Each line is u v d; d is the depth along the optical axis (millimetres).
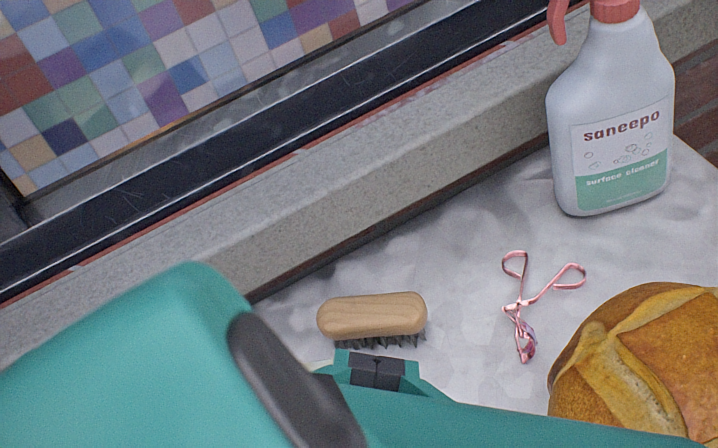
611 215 752
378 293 757
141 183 698
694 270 695
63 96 660
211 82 711
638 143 689
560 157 704
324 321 703
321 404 132
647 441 236
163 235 713
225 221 707
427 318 727
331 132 746
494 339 698
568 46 747
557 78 681
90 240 712
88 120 682
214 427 112
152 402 114
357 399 233
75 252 707
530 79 731
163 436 113
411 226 800
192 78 700
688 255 706
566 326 690
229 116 711
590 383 554
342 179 707
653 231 730
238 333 120
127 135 707
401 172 727
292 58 731
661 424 520
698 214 730
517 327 662
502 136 755
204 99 718
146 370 114
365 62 722
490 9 746
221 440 112
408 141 717
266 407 115
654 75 647
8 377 121
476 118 726
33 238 685
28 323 684
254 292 808
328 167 719
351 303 708
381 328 691
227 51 699
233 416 112
